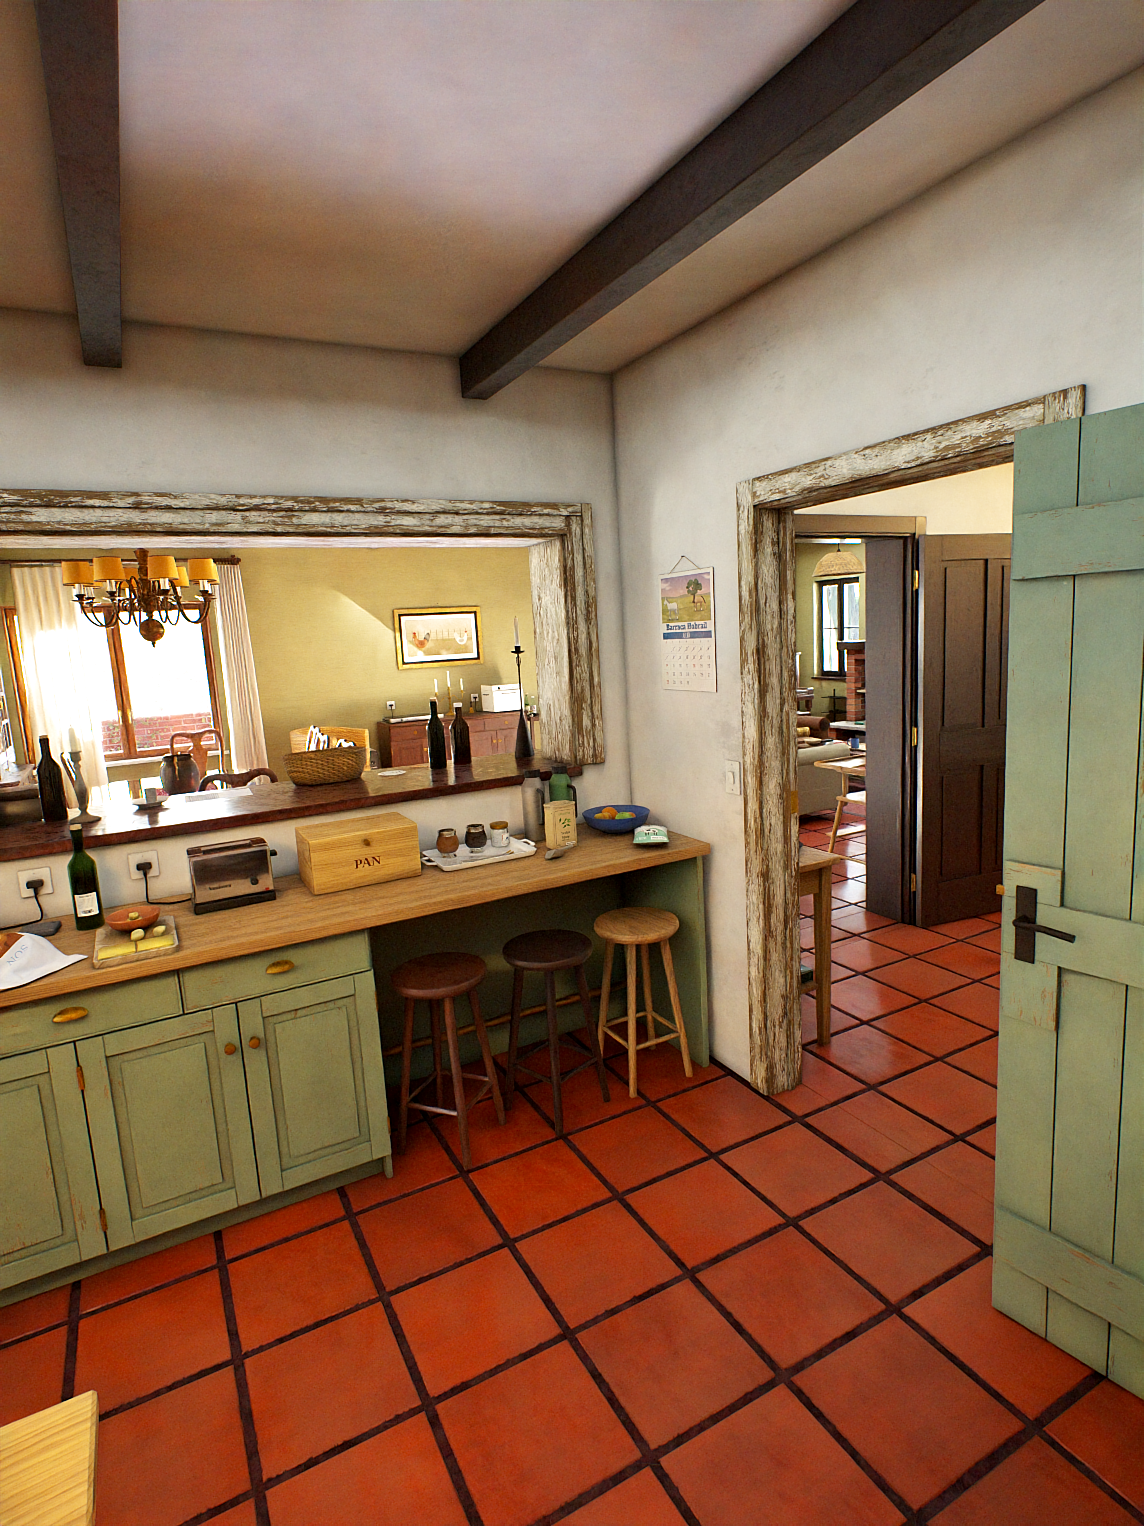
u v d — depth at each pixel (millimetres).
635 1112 2927
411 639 9032
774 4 1373
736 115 1643
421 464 2988
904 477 2216
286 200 1888
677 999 3070
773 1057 2965
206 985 2298
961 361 1983
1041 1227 1886
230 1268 2296
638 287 2136
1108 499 1580
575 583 3312
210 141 1654
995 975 3858
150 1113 2265
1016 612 1746
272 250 2121
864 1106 2886
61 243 2025
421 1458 1731
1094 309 1710
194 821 2729
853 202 2044
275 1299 2177
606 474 3348
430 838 3163
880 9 1335
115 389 2519
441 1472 1700
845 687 10968
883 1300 2069
